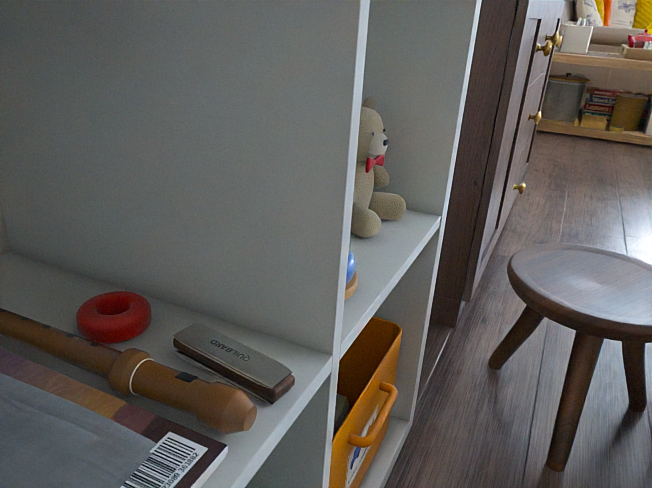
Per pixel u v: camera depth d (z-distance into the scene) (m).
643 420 0.972
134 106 0.427
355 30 0.333
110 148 0.453
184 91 0.402
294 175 0.389
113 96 0.432
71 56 0.435
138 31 0.400
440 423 0.933
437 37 0.657
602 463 0.872
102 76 0.429
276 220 0.409
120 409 0.346
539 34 1.255
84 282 0.515
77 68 0.437
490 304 1.321
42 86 0.460
